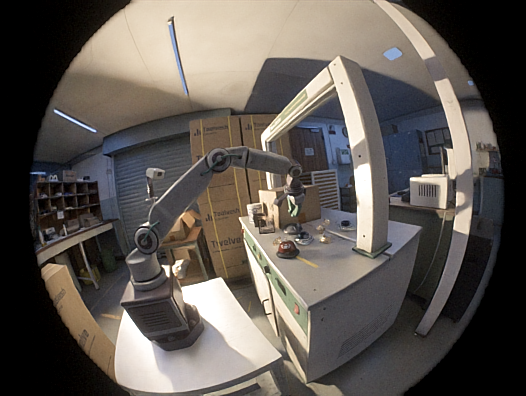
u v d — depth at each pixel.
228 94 1.844
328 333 0.319
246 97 2.023
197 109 2.058
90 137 1.353
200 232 1.579
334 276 0.353
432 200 0.587
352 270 0.356
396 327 0.552
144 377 0.124
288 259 0.497
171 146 2.283
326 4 0.461
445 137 1.612
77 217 1.221
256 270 0.875
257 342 0.338
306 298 0.297
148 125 1.885
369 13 0.413
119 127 1.617
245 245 1.196
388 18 0.364
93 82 0.543
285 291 0.436
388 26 0.466
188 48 0.832
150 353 0.228
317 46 1.006
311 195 0.881
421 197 0.665
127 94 1.055
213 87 1.590
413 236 0.410
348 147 3.356
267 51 1.092
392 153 2.829
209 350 0.299
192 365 0.232
